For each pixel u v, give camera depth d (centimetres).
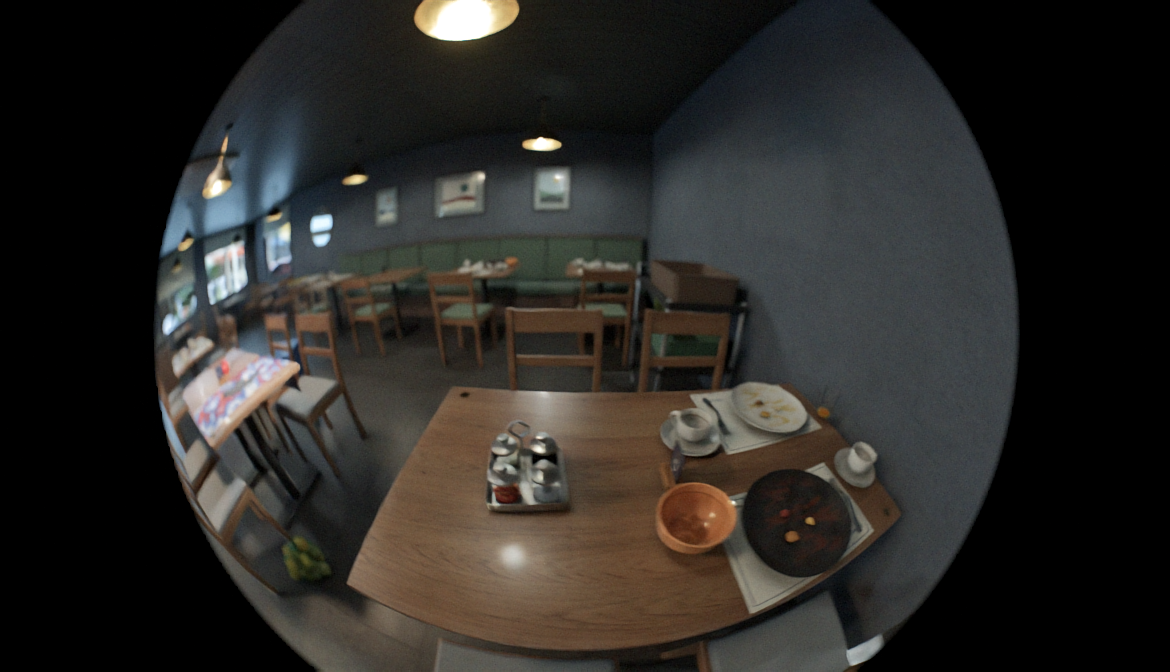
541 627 23.9
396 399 186.9
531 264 363.9
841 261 69.7
